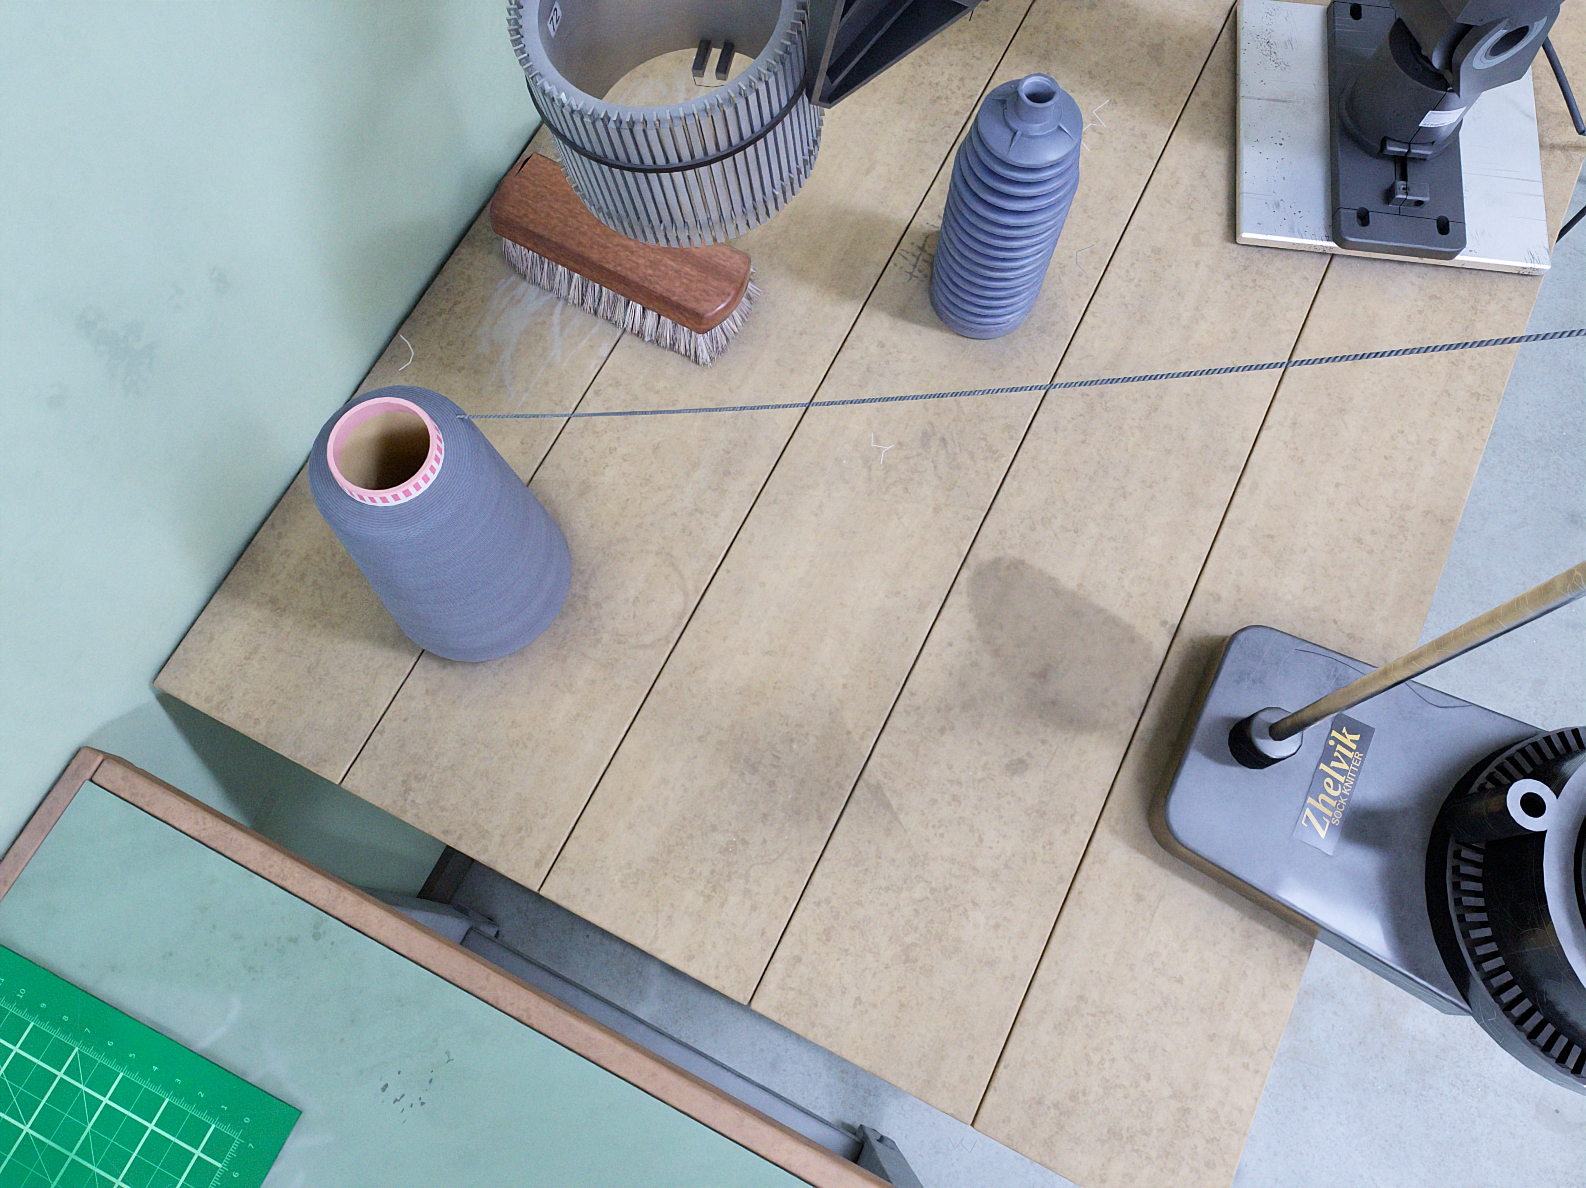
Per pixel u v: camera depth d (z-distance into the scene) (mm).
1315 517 659
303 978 559
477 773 611
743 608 641
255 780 790
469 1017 554
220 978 559
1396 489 664
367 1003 556
